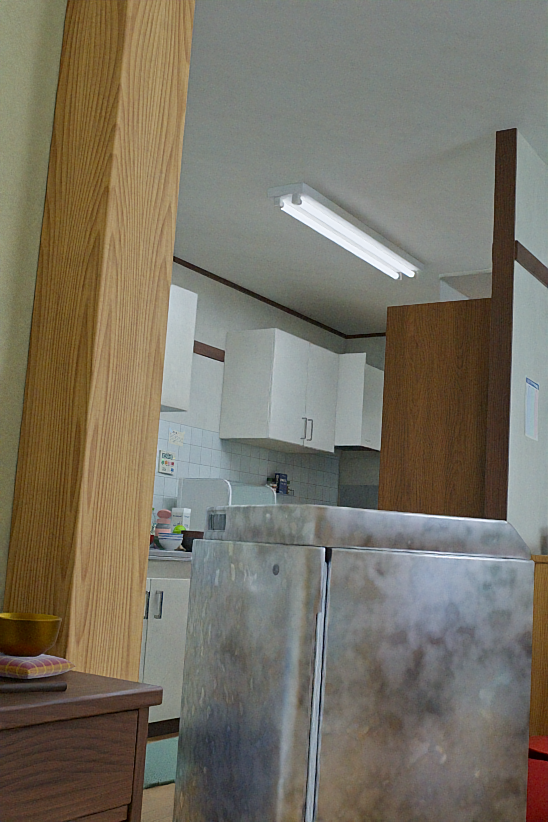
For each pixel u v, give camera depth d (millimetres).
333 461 6663
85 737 919
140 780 987
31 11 1291
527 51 2864
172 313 4631
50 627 998
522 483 3341
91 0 1317
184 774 2499
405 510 3453
